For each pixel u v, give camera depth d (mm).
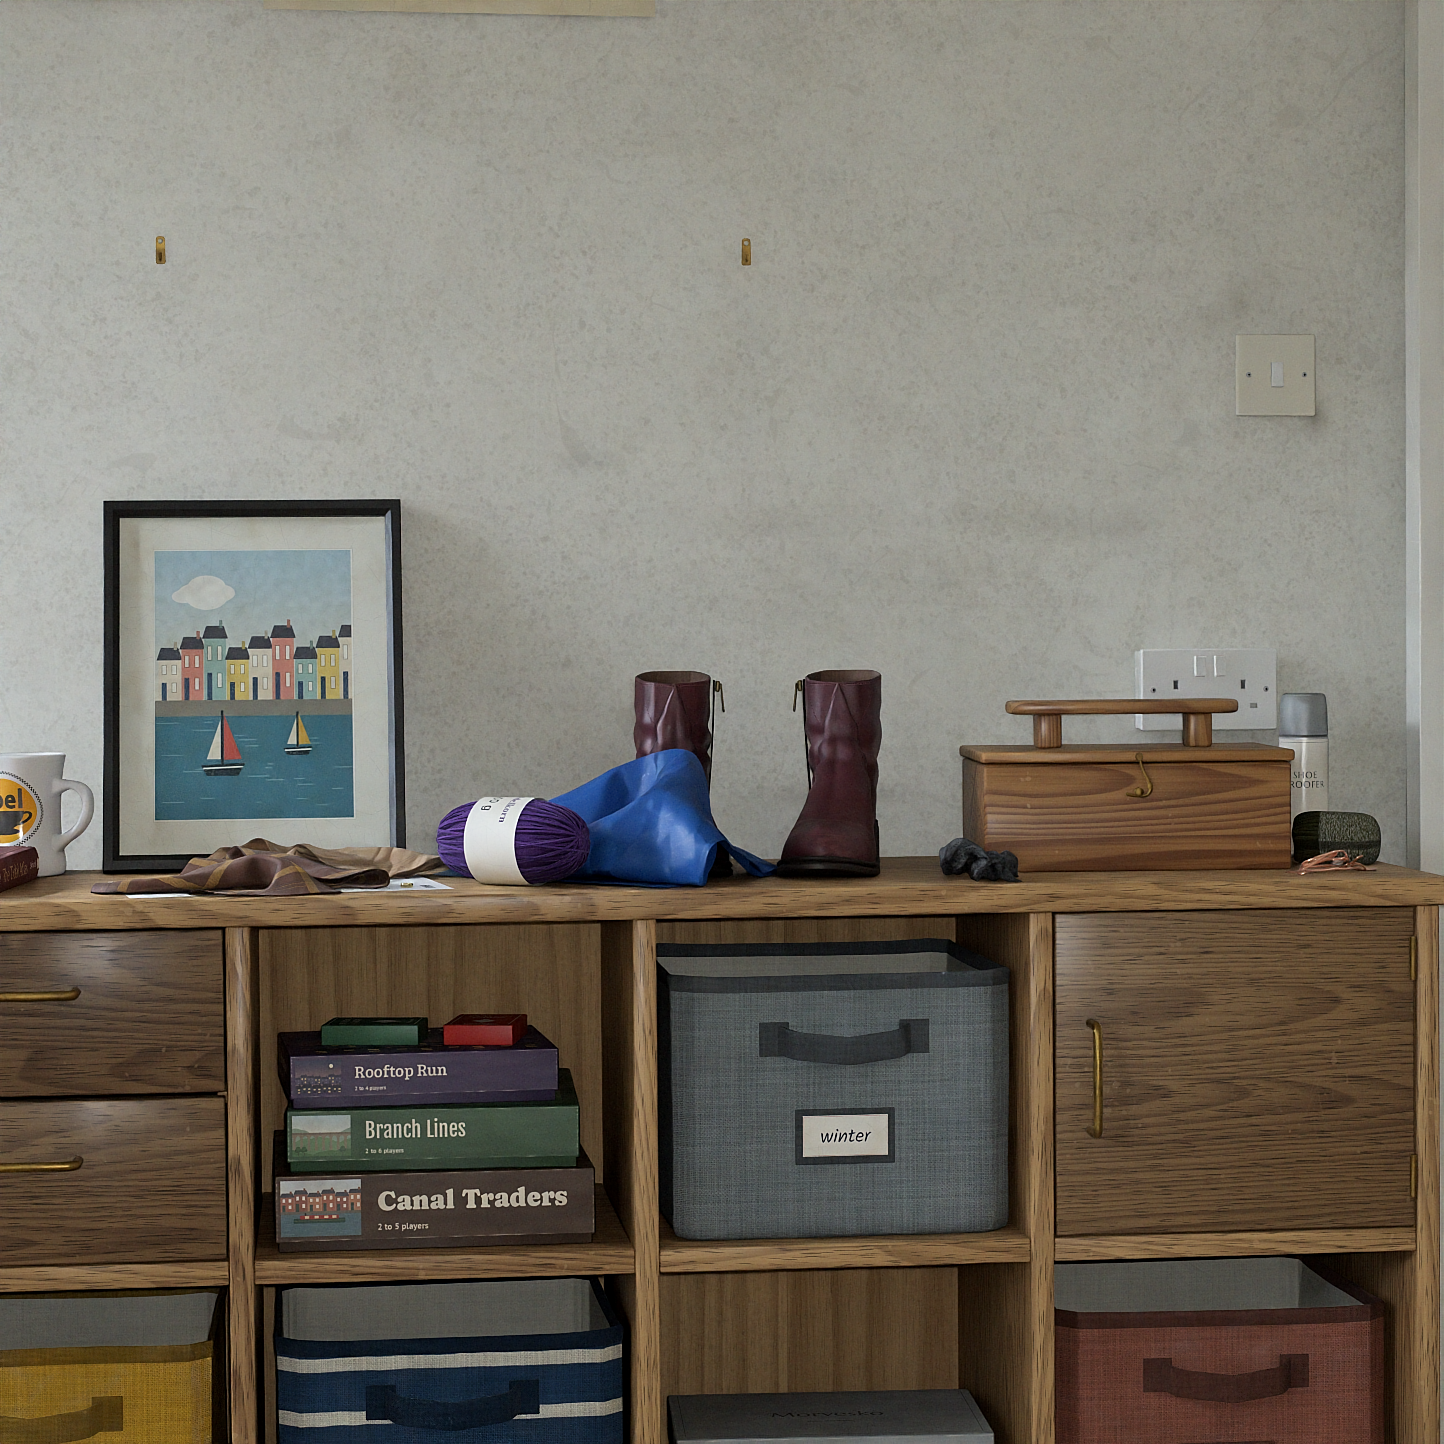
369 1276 3158
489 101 3558
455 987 3546
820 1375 3599
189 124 3525
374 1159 3197
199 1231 3138
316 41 3537
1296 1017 3245
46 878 3388
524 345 3569
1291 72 3650
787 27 3590
